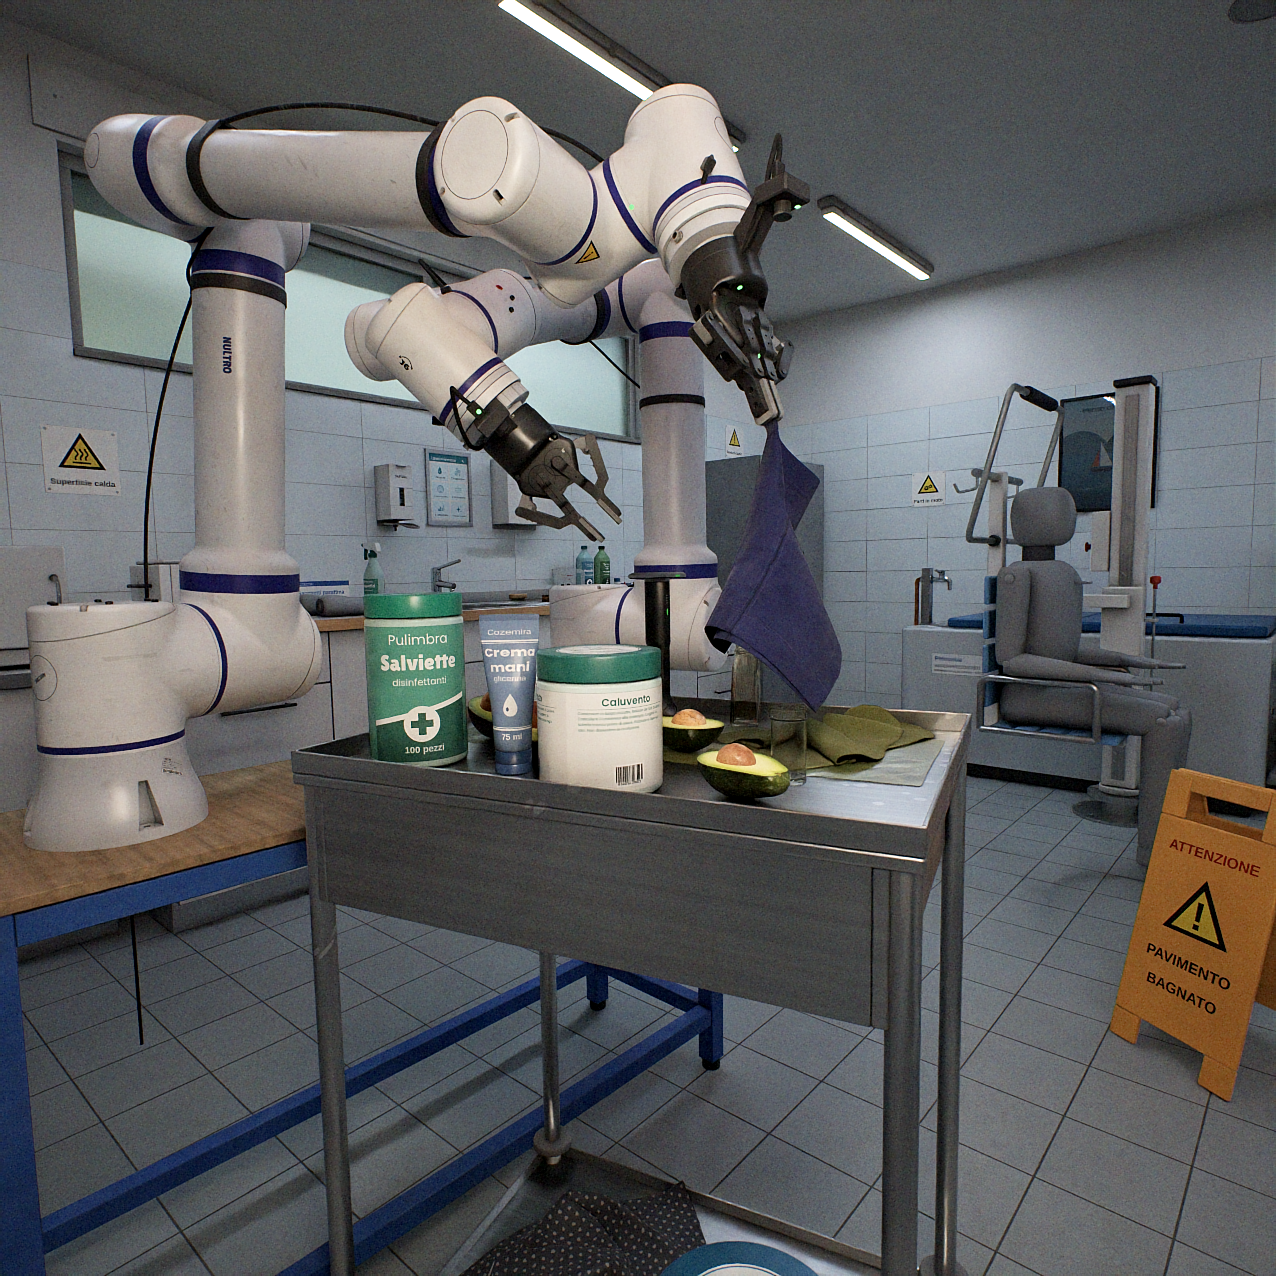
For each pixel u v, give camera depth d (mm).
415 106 2876
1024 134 3138
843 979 577
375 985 2056
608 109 2916
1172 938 1713
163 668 999
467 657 3050
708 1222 1125
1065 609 2622
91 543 2617
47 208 2487
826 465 5416
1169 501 4165
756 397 728
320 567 3205
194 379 1097
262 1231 1292
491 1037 1818
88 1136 1519
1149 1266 1199
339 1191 845
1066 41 2580
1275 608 3916
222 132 872
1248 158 3359
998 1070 1668
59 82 2480
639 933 649
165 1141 1502
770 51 2604
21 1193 819
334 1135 838
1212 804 3328
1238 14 2459
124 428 2671
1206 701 3289
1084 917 2374
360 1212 1327
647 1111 1561
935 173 3440
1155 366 4158
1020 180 3517
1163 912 1742
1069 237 4148
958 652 3933
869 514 5244
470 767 815
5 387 2431
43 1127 1547
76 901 842
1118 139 3188
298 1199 1357
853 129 3080
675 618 1447
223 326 1070
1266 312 3849
